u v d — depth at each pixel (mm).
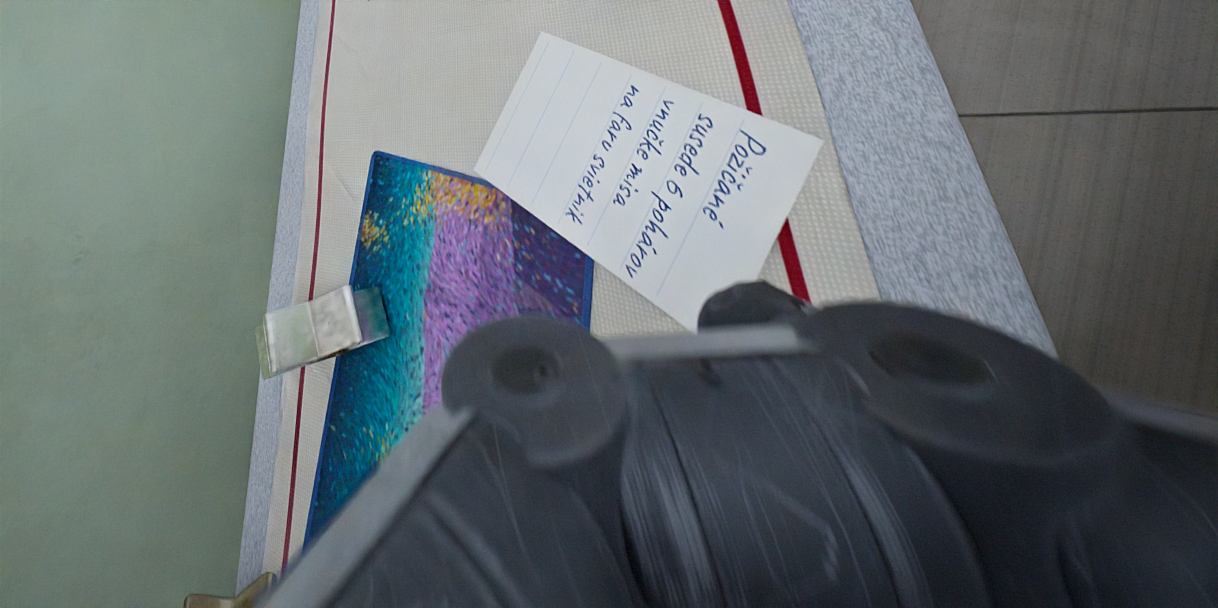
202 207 408
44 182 329
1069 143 613
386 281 282
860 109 168
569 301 211
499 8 287
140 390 344
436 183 278
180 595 335
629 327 195
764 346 54
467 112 280
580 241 214
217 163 427
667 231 193
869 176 162
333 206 333
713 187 188
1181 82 572
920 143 156
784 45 187
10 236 310
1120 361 547
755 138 184
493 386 57
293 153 384
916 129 158
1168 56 583
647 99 214
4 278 303
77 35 365
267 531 290
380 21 358
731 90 195
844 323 55
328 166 349
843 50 176
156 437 345
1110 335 555
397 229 288
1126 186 576
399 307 271
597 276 209
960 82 691
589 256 211
